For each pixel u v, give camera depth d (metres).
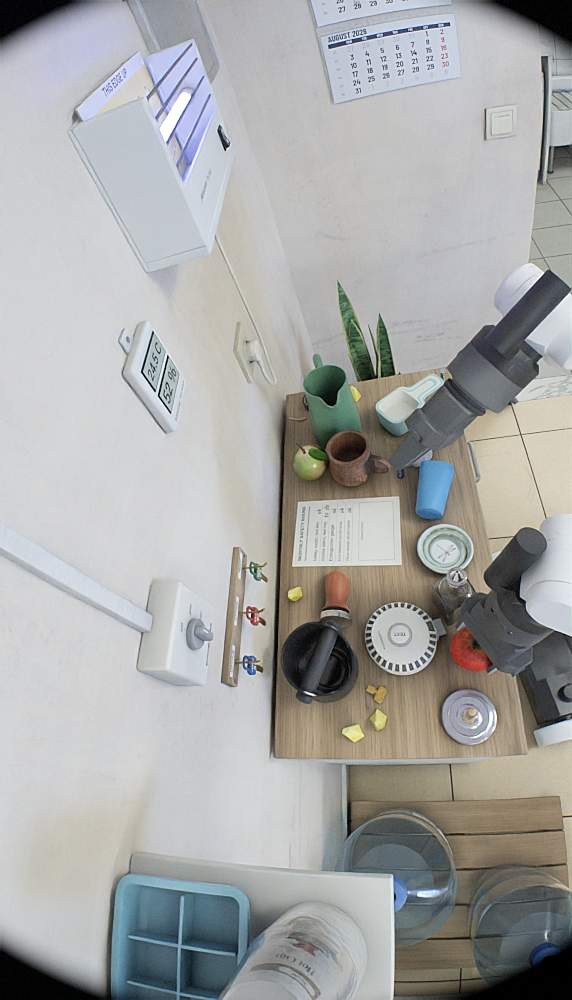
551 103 2.526
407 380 1.077
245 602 0.737
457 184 1.232
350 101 1.068
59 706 0.328
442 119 1.089
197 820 0.496
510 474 1.810
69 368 0.388
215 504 0.666
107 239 0.464
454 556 0.822
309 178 1.242
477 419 1.986
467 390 0.542
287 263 1.473
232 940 0.315
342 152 1.178
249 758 0.670
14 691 0.291
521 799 1.186
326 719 0.747
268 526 0.914
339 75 1.012
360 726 0.728
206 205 0.524
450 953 1.028
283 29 0.931
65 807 0.314
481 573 0.801
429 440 0.566
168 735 0.467
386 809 1.269
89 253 0.431
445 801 1.239
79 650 0.359
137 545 0.460
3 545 0.287
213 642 0.603
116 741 0.385
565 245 2.420
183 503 0.568
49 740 0.313
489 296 1.542
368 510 0.927
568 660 1.254
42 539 0.337
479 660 0.678
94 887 0.323
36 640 0.317
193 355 0.653
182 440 0.587
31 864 0.272
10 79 0.323
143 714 0.430
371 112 1.088
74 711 0.342
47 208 0.373
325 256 1.449
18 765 0.282
